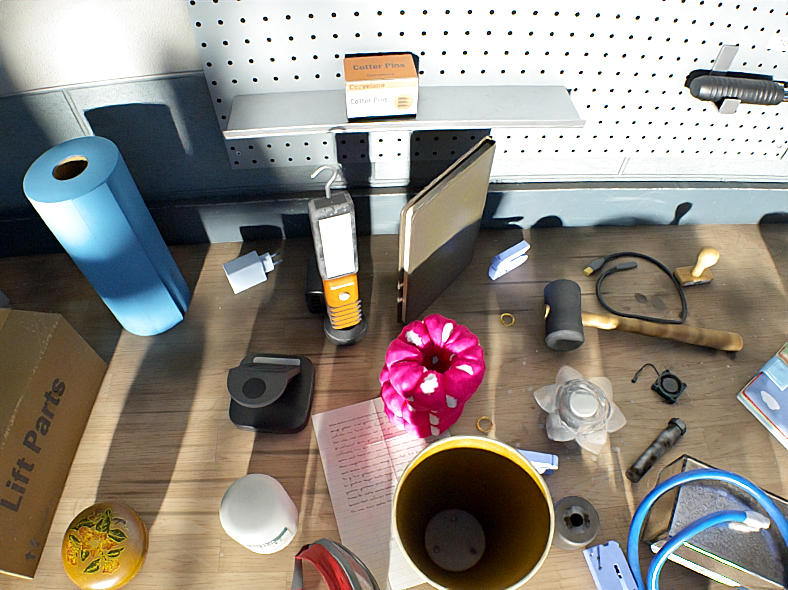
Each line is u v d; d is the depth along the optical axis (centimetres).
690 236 85.5
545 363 71.6
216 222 80.3
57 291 78.8
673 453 63.8
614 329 72.1
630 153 72.2
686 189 79.6
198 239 83.2
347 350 72.8
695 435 65.1
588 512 56.1
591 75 61.3
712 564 51.5
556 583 55.4
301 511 60.2
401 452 64.4
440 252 68.0
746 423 65.9
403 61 56.2
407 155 70.9
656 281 79.8
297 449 64.6
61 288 79.1
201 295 78.3
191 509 60.1
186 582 55.3
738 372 70.4
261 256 77.3
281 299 77.8
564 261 82.1
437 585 41.7
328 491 61.6
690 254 83.2
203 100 64.1
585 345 73.2
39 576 54.8
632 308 76.9
